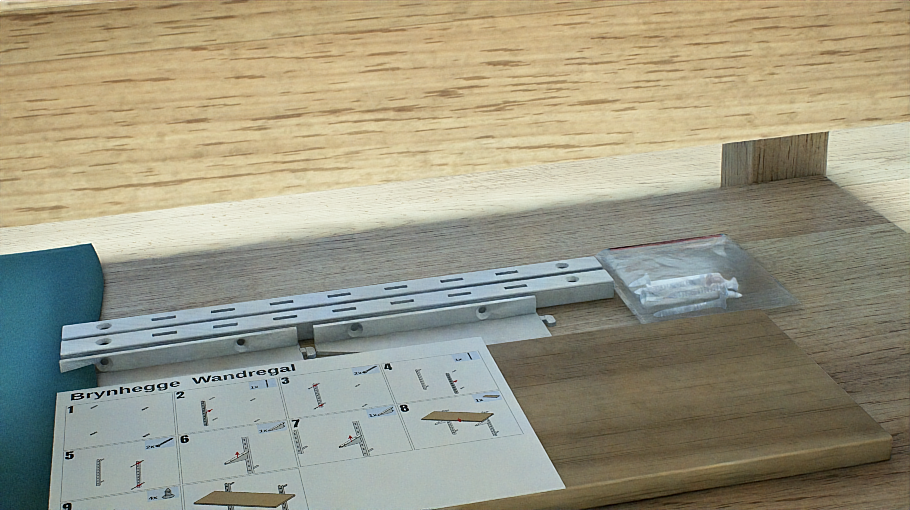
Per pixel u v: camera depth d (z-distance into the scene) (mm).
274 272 841
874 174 1324
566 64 424
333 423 641
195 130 406
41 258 869
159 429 641
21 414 685
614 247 854
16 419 680
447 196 1319
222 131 408
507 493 582
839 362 705
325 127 414
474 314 759
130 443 630
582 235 873
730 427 626
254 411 653
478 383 671
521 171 1374
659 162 1381
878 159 1362
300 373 687
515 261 840
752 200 916
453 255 853
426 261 846
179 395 671
